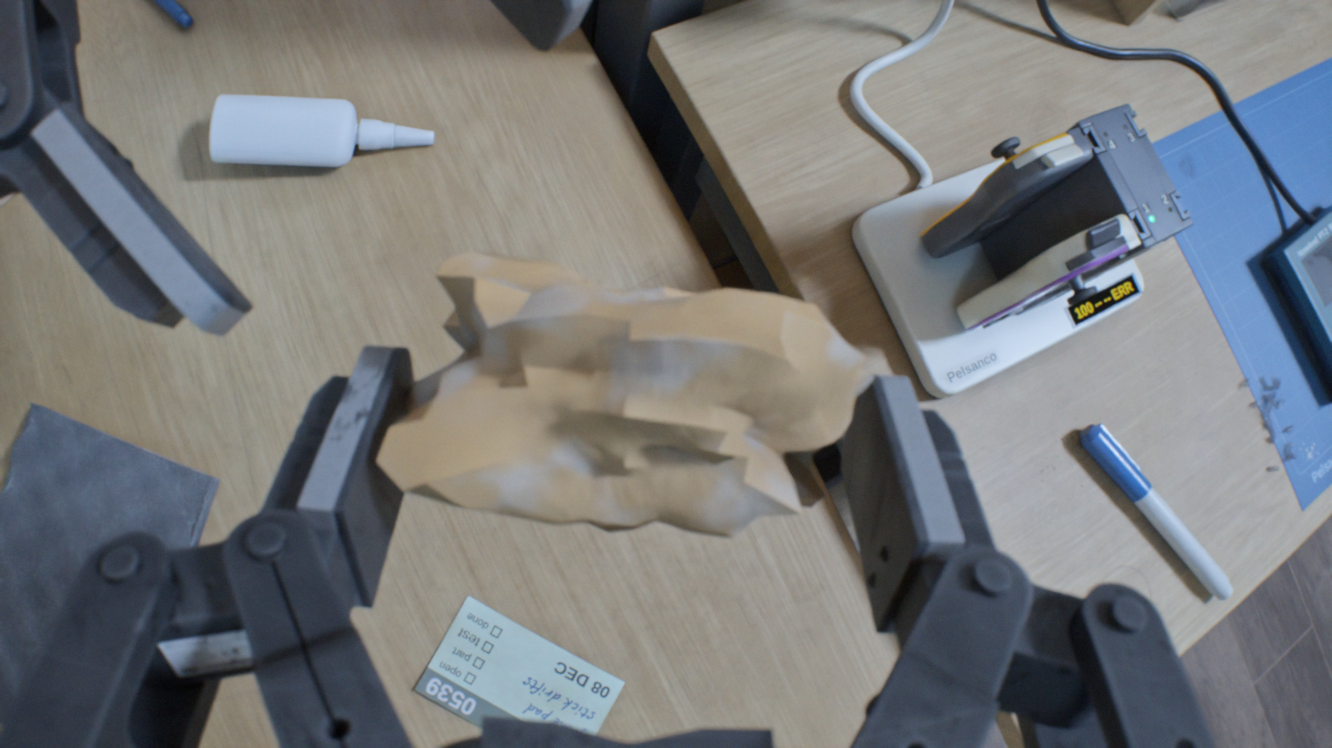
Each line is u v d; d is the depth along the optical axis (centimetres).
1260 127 48.1
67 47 11.1
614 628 40.3
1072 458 40.9
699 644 40.6
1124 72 47.3
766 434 11.6
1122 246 29.9
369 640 38.7
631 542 41.4
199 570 9.5
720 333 10.1
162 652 9.1
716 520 11.3
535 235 44.4
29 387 39.2
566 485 11.2
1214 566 39.0
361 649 7.9
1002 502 39.9
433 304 42.9
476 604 39.7
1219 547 40.8
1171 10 49.4
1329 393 43.7
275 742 37.0
